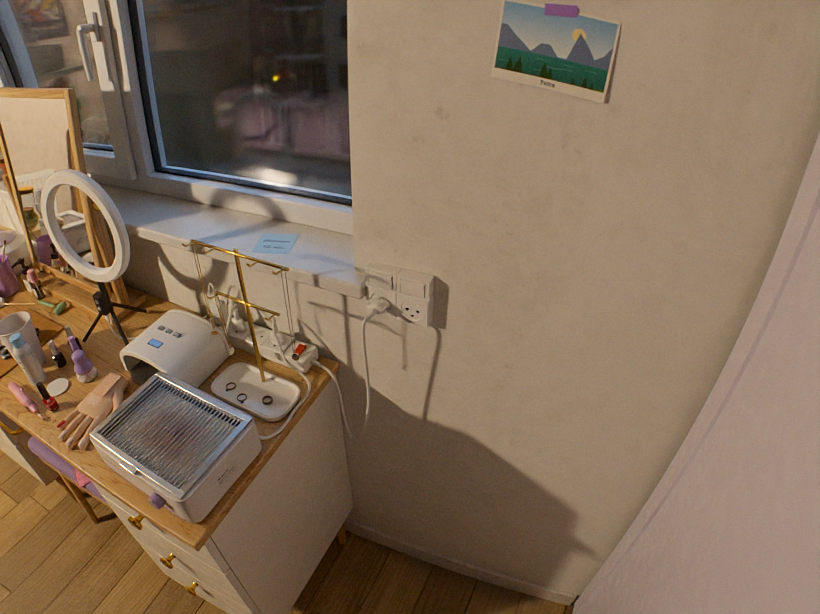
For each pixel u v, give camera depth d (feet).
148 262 3.704
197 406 2.634
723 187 1.864
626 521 3.223
